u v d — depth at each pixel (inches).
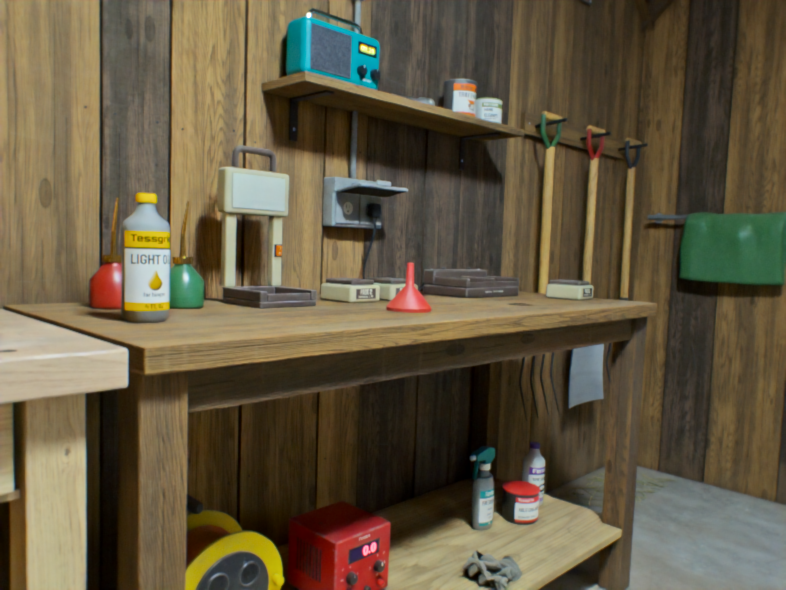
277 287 60.68
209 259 62.03
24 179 50.42
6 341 33.05
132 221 41.46
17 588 32.56
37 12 50.14
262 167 65.28
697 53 115.24
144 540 34.63
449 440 90.23
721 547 91.09
